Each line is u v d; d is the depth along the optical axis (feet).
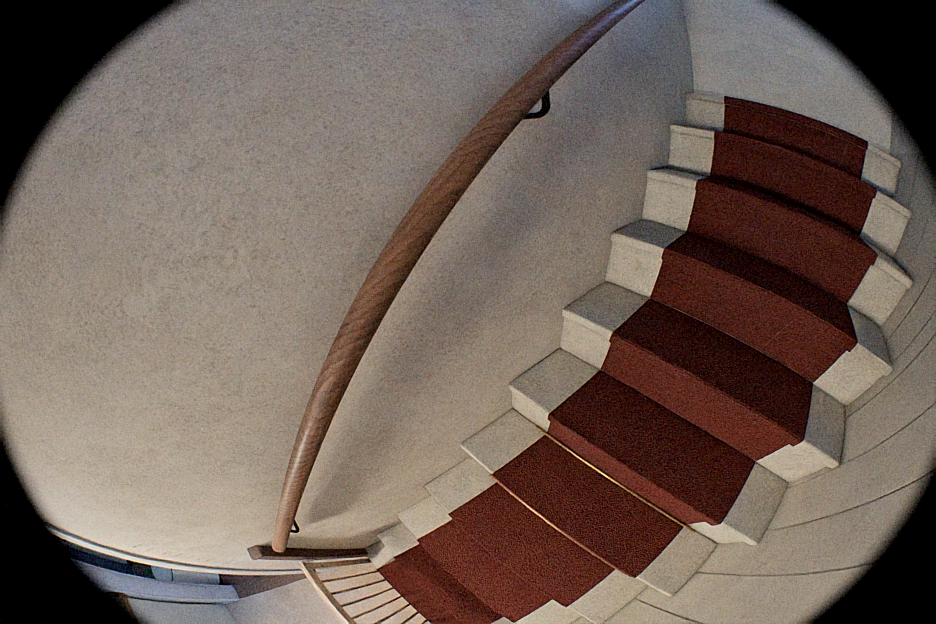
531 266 1.868
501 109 0.821
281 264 0.898
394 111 0.786
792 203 1.532
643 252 2.257
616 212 2.216
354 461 1.851
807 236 1.285
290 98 0.539
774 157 1.387
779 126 1.291
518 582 2.176
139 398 0.645
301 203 0.819
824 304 1.203
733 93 1.577
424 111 0.850
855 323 0.989
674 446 1.837
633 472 1.764
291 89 0.516
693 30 1.065
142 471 0.681
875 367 0.715
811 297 1.291
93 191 0.252
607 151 1.665
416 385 1.809
